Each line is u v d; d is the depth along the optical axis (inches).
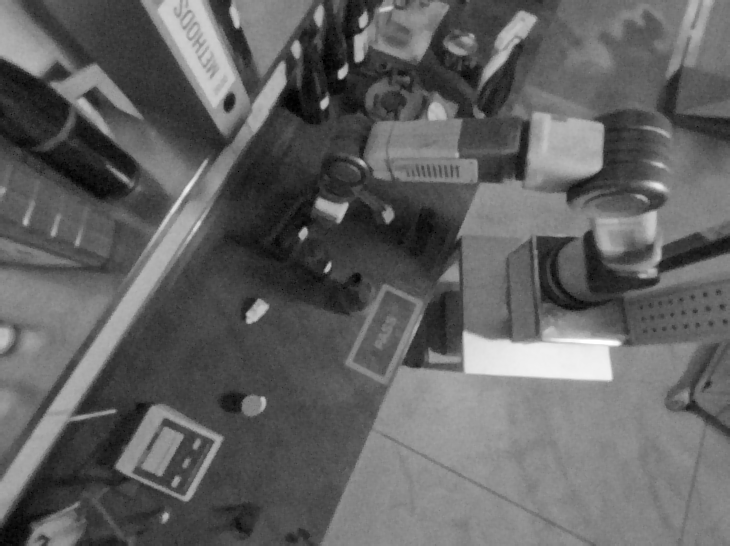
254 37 26.17
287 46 26.37
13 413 19.46
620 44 95.16
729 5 98.94
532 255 34.31
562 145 15.55
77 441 37.03
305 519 35.38
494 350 40.90
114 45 18.59
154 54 17.58
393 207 44.10
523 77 49.27
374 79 48.99
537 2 52.52
